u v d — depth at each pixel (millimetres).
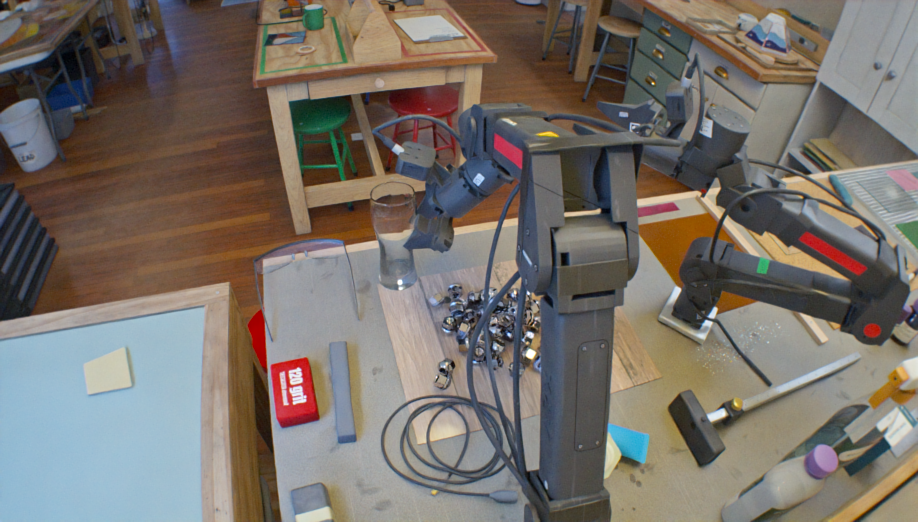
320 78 1692
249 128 2861
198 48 3827
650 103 684
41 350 734
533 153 361
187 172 2537
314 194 2101
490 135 532
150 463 621
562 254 382
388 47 1706
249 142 2750
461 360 718
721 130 557
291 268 839
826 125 2042
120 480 596
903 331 723
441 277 833
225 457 633
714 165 588
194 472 620
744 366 718
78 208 2307
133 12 3900
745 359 722
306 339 737
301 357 714
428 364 712
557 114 507
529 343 725
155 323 797
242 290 1965
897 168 1193
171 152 2677
